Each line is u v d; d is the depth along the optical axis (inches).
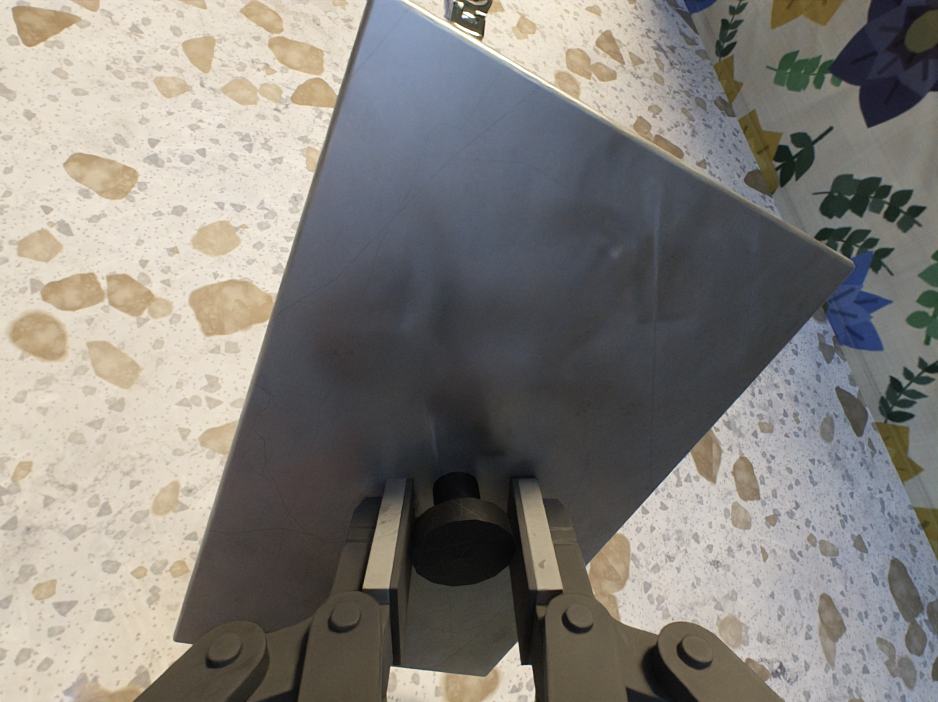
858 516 13.01
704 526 10.95
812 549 11.97
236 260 8.90
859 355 14.86
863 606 11.99
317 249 3.50
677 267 3.91
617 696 2.90
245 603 5.60
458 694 7.92
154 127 9.14
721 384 4.64
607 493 5.30
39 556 6.54
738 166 16.55
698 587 10.35
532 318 4.01
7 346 7.17
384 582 3.66
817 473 12.95
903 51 13.22
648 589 9.88
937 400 13.30
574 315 4.04
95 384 7.43
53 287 7.65
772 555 11.42
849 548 12.48
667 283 3.98
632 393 4.57
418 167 3.28
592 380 4.43
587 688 2.94
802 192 15.86
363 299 3.74
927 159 12.99
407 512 4.37
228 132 9.69
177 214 8.76
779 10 15.94
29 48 8.74
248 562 5.22
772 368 13.69
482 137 3.22
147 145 8.97
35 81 8.59
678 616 9.94
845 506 12.94
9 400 6.97
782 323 4.34
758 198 16.36
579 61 15.05
